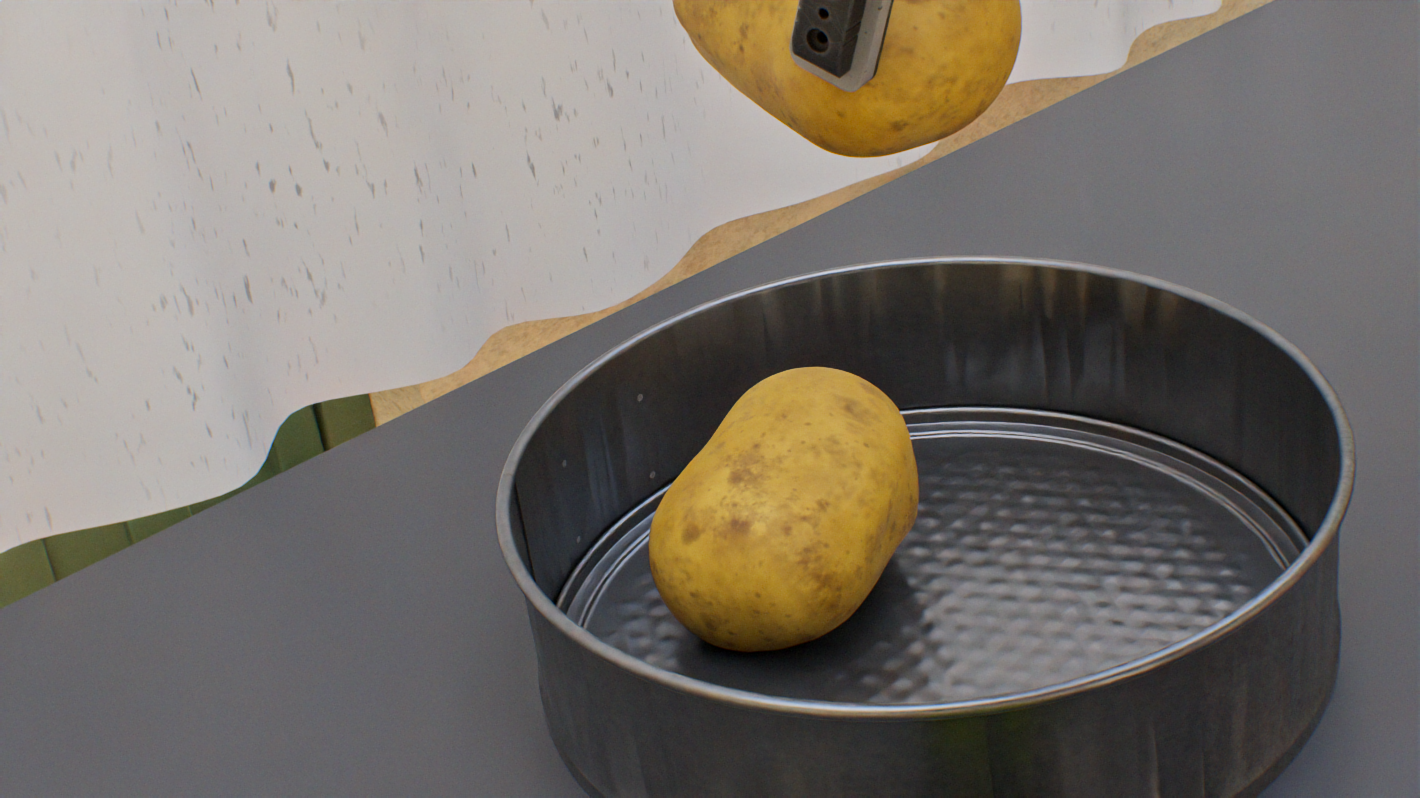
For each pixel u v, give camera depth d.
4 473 0.740
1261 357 0.647
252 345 0.784
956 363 0.731
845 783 0.523
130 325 0.728
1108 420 0.719
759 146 0.911
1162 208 0.879
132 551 0.740
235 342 0.764
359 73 0.761
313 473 0.773
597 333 0.843
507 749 0.616
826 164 0.928
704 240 1.496
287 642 0.678
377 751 0.622
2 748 0.645
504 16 0.797
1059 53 1.015
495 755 0.614
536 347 1.422
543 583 0.652
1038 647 0.623
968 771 0.516
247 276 0.781
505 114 0.816
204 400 0.751
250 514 0.752
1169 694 0.520
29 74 0.679
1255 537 0.658
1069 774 0.521
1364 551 0.648
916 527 0.688
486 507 0.737
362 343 0.812
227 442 0.762
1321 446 0.616
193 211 0.733
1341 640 0.611
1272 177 0.893
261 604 0.700
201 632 0.689
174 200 0.722
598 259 0.851
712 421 0.722
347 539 0.729
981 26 0.527
